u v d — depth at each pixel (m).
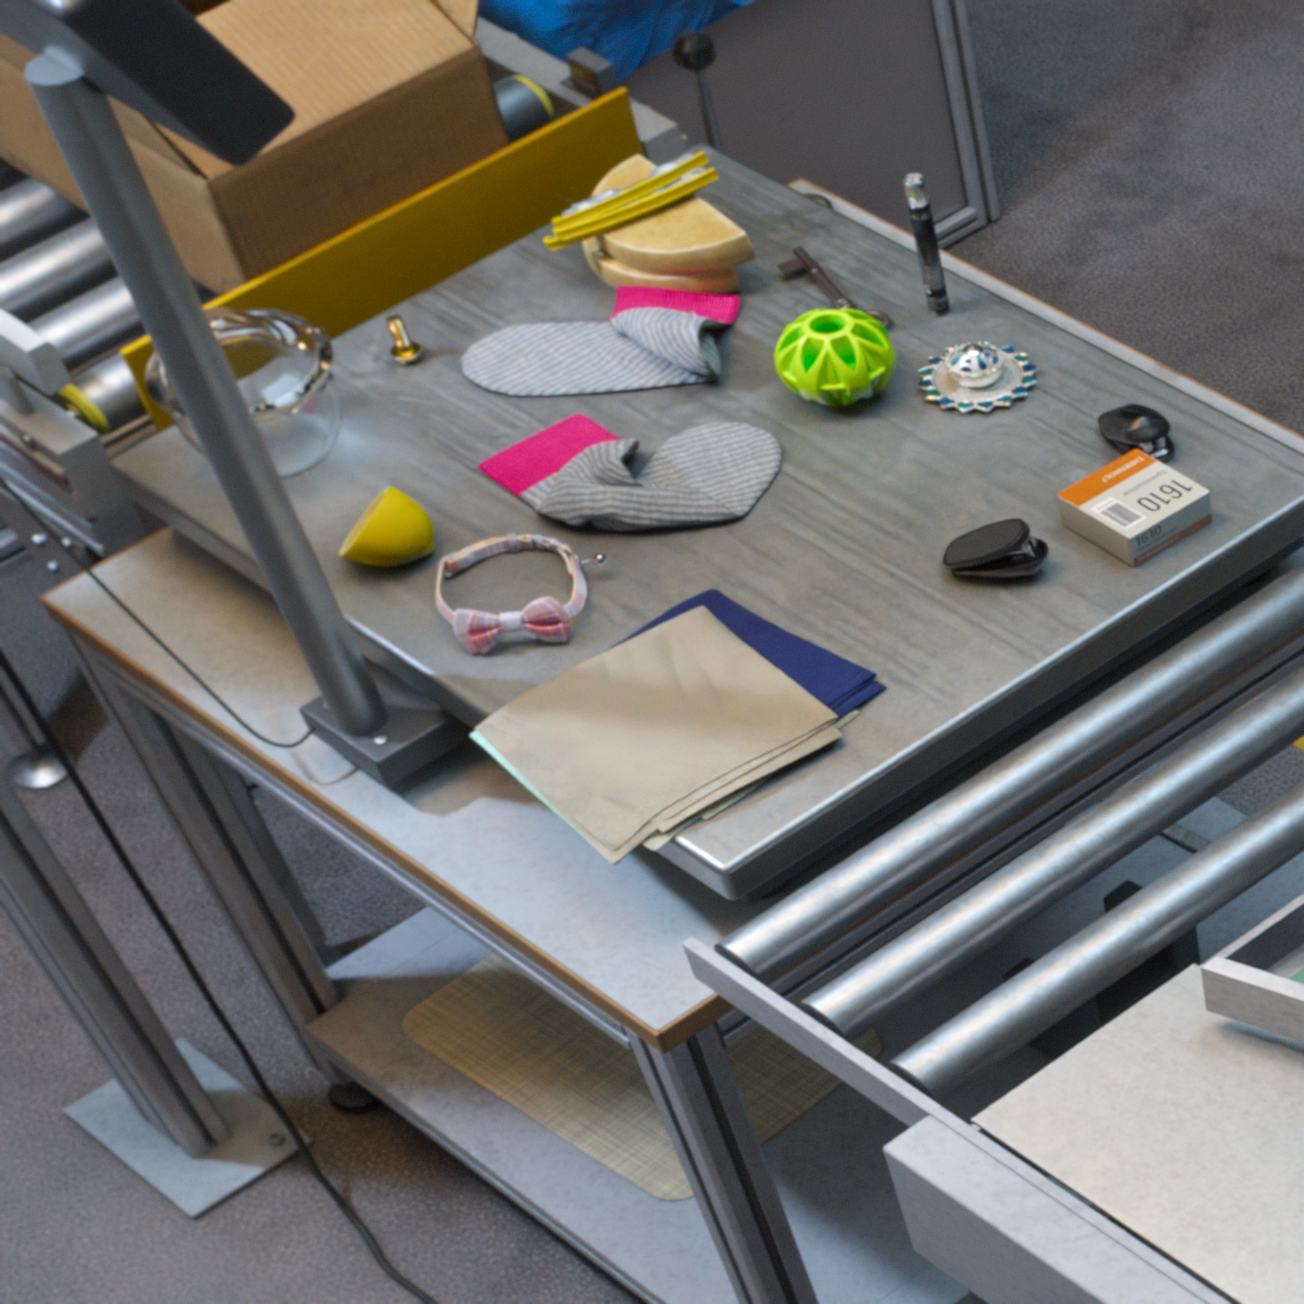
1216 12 3.894
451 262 2.451
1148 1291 1.802
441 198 2.403
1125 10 3.909
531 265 2.402
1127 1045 1.910
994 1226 1.838
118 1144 2.906
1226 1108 1.876
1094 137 3.754
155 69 1.595
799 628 2.140
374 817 2.188
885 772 2.058
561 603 2.171
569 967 2.093
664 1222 2.631
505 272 2.398
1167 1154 1.858
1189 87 3.802
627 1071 2.730
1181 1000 1.928
